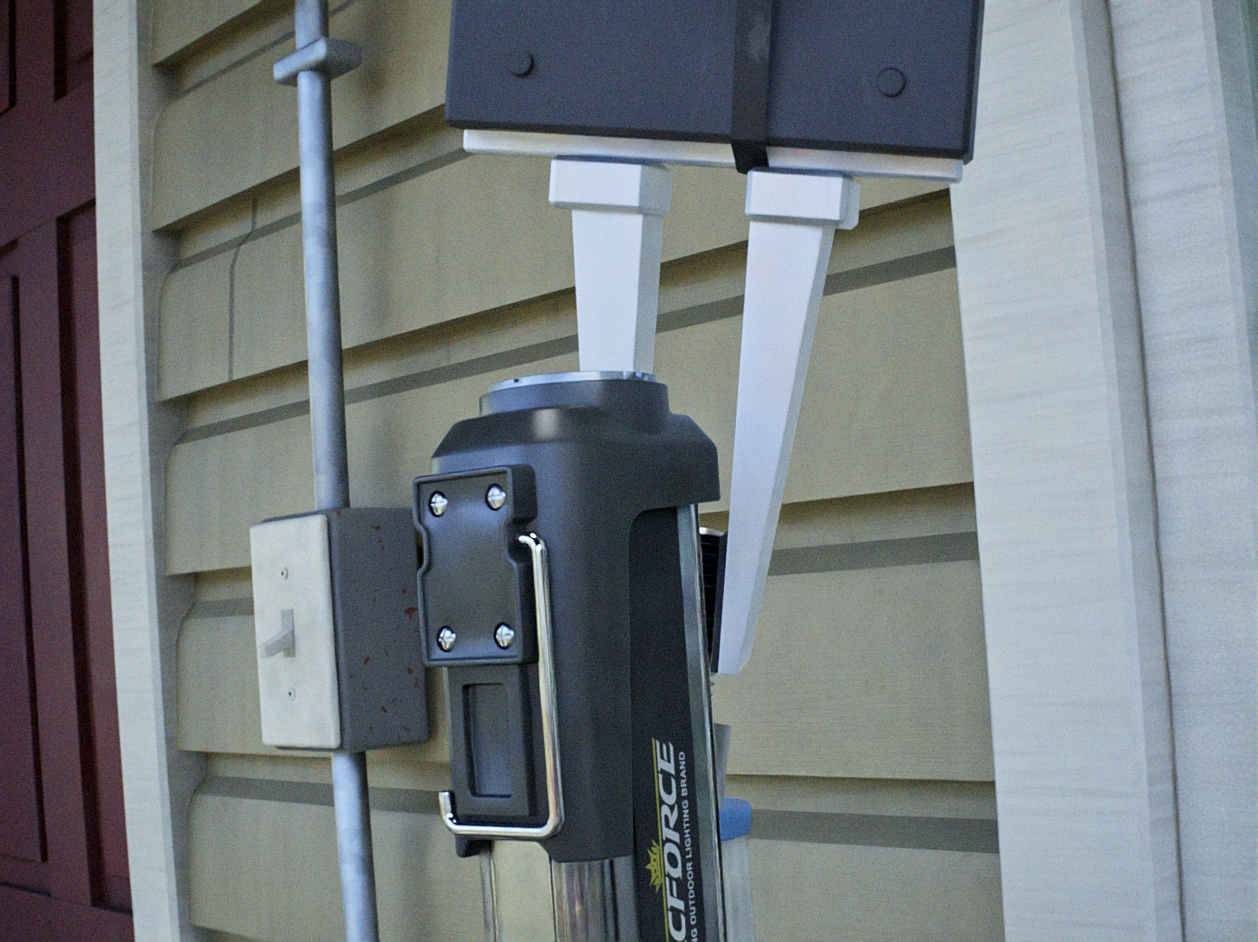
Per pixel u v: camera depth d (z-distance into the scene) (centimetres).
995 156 64.1
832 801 73.4
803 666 72.2
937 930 67.3
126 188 112.1
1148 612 61.0
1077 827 61.8
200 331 107.6
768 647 73.7
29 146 164.3
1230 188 59.5
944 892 67.2
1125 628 60.4
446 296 89.0
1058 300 62.2
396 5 92.7
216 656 106.9
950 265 67.5
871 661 69.7
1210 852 60.0
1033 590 63.1
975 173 64.7
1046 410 62.6
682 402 77.0
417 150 94.1
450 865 89.8
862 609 70.1
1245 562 59.0
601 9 39.3
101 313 114.7
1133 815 60.1
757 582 41.3
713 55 39.0
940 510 69.4
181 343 109.3
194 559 107.9
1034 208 62.9
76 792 157.7
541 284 83.5
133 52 112.1
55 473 159.8
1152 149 61.4
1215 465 59.8
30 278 163.9
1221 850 59.7
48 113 161.2
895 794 71.1
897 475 68.2
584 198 40.1
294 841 100.7
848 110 38.7
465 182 88.3
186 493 109.0
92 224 157.0
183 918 109.2
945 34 38.1
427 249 90.4
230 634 105.9
